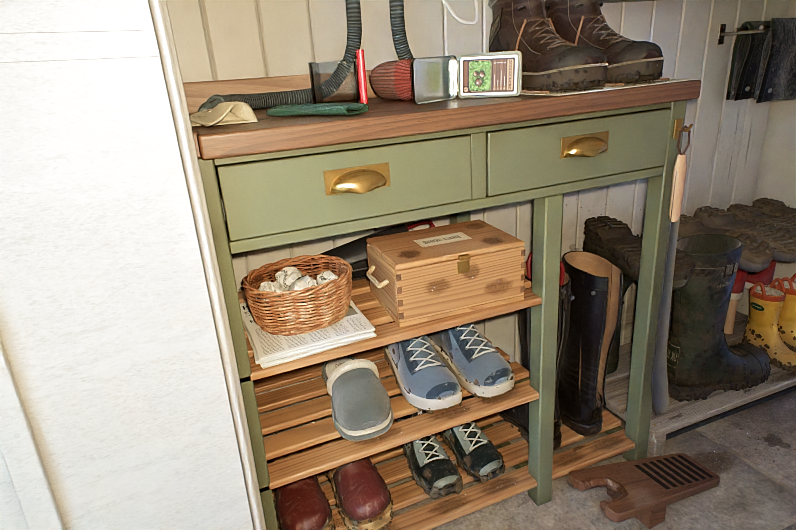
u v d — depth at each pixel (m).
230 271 0.782
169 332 0.705
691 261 1.192
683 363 1.351
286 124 0.745
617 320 1.184
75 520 0.730
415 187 0.851
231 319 0.803
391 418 1.032
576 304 1.197
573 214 1.473
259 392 1.188
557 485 1.251
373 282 0.990
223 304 0.741
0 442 0.654
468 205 0.904
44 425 0.679
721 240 1.335
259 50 1.049
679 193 1.048
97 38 0.585
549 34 0.996
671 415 1.338
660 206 1.077
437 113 0.805
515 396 1.097
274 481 0.918
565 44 0.974
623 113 0.989
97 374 0.686
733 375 1.396
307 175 0.778
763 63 1.438
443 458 1.171
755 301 1.530
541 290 1.026
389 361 1.205
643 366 1.200
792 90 1.461
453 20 1.182
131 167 0.632
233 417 0.781
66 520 0.726
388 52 1.147
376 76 0.998
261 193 0.760
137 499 0.756
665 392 1.206
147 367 0.707
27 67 0.569
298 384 1.187
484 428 1.377
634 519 1.154
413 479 1.295
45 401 0.671
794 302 1.531
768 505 1.173
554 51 0.955
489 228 1.072
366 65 1.137
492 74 0.924
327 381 1.086
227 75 1.040
